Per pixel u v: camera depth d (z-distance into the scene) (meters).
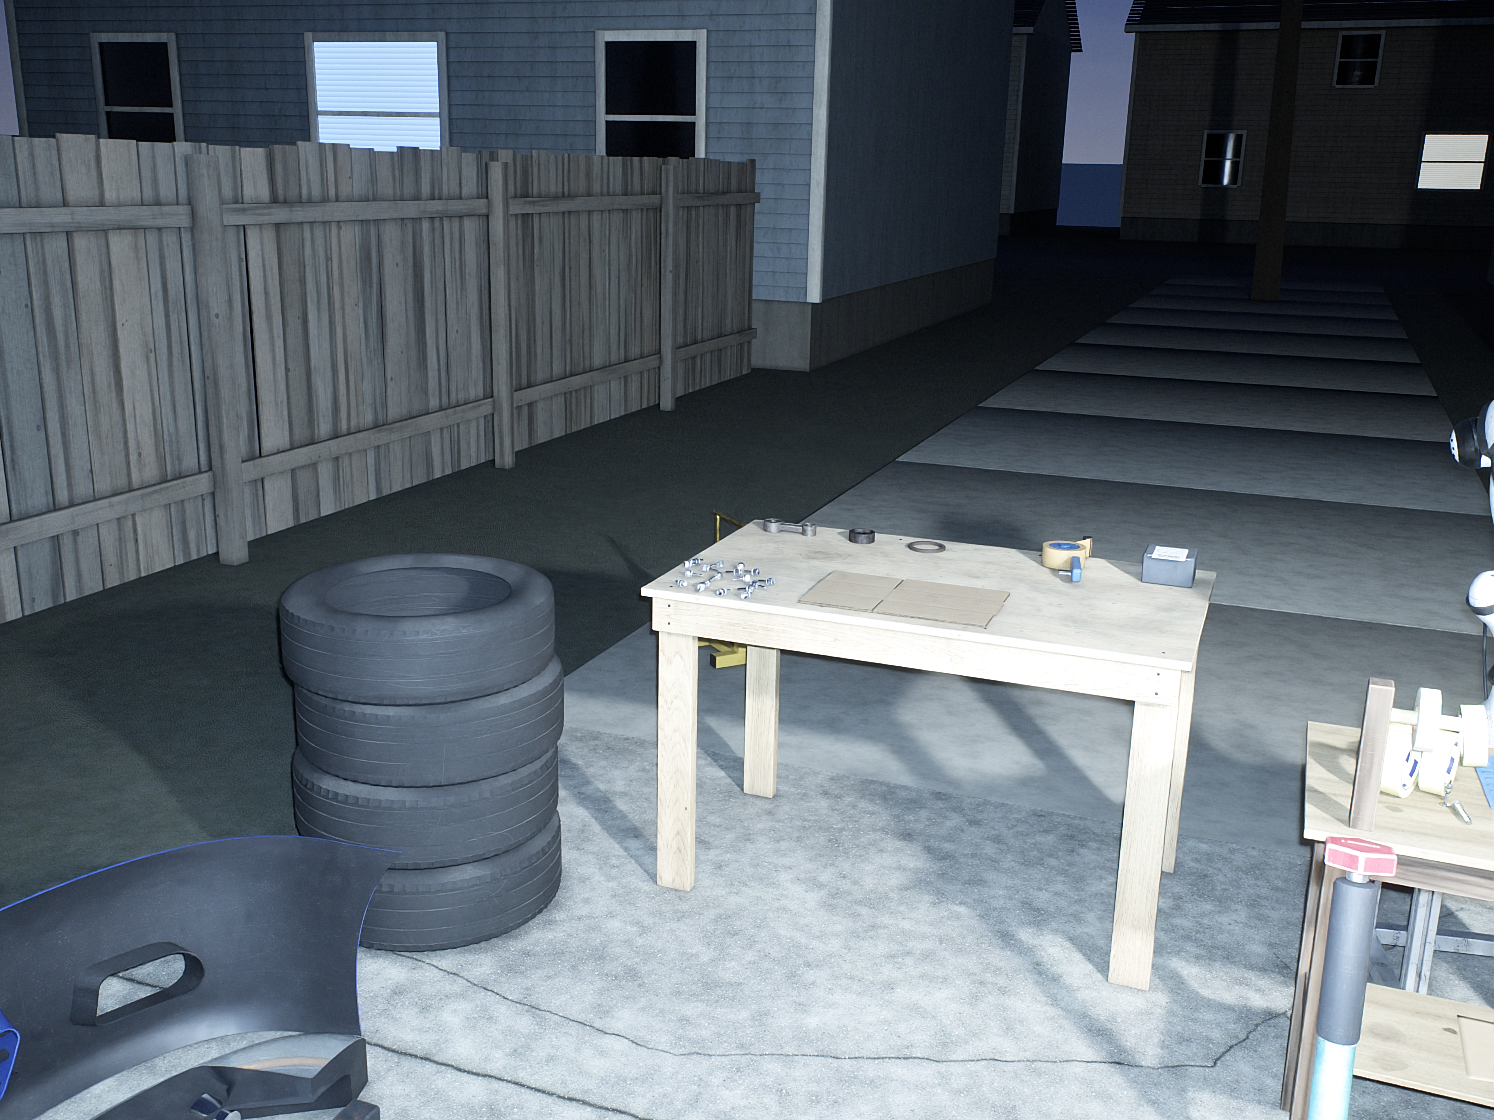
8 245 5.348
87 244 5.690
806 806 4.118
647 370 10.670
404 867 3.255
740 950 3.357
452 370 8.208
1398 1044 2.508
